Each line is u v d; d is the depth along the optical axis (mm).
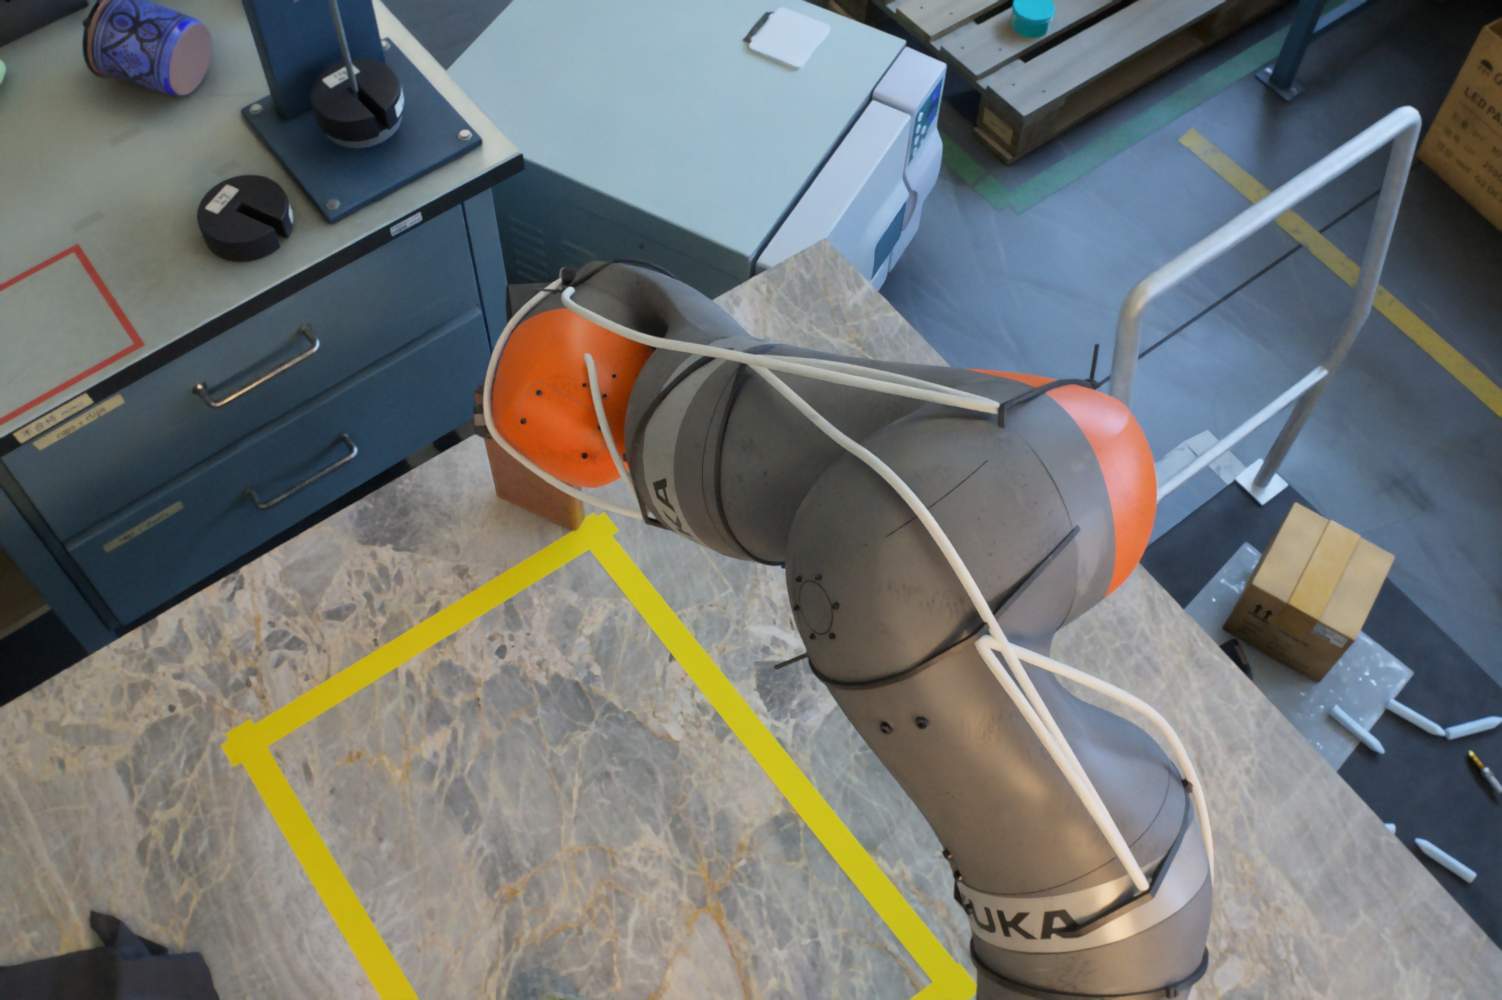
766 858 1365
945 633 722
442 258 1856
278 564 1510
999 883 785
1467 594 2391
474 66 2281
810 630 755
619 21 2335
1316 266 2733
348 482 2070
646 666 1460
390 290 1837
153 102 1808
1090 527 753
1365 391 2591
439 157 1748
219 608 1484
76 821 1370
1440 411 2574
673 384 921
